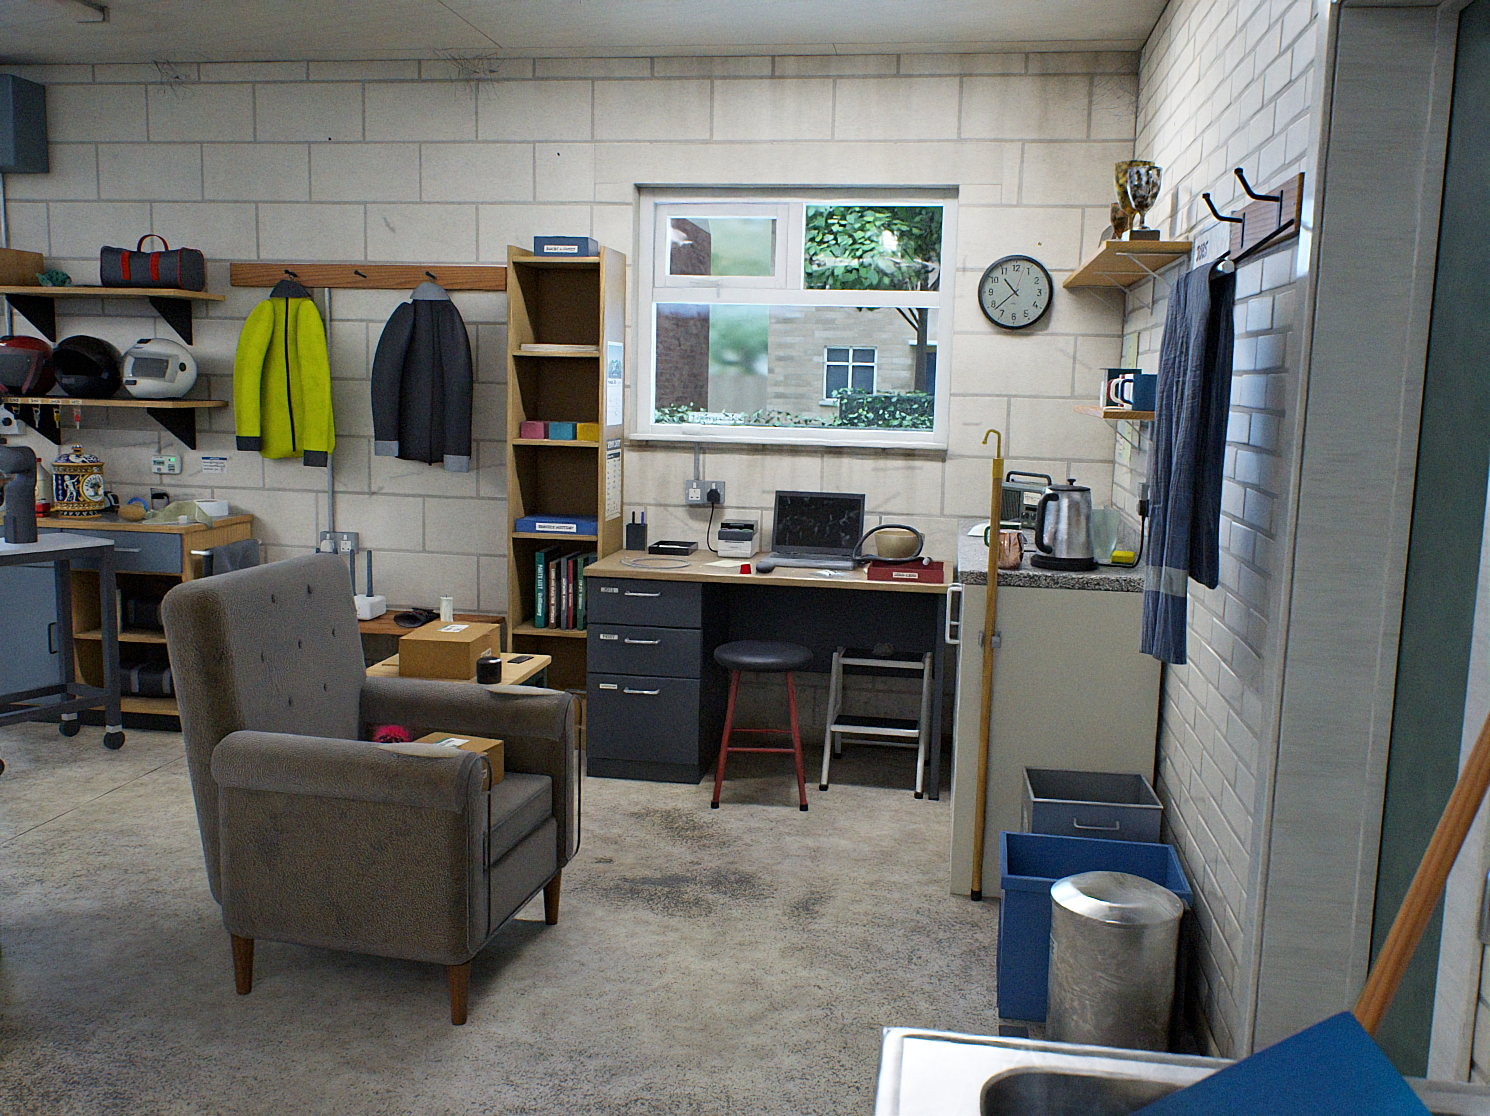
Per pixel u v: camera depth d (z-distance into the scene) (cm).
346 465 517.9
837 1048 273.8
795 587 488.3
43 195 522.6
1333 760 224.3
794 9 413.0
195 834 389.3
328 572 323.1
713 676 467.7
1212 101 315.7
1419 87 208.4
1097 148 459.2
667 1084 258.2
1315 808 225.8
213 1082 254.7
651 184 487.6
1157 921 250.4
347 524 521.3
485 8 420.8
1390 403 215.3
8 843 378.2
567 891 353.4
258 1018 280.2
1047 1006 266.4
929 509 485.0
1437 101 207.1
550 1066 263.8
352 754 272.7
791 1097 254.6
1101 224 462.3
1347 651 221.5
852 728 445.7
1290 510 220.5
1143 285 421.0
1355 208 212.2
